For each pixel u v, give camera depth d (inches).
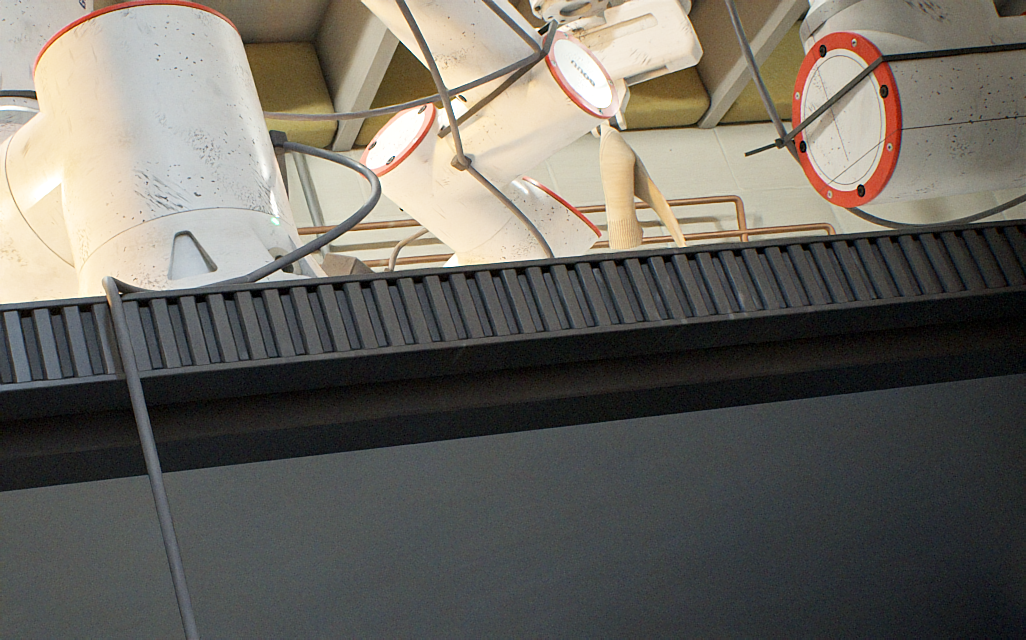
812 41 43.03
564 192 136.73
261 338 28.98
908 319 33.31
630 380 32.16
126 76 34.52
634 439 39.43
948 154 40.63
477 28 47.65
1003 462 48.22
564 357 31.23
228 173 33.75
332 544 41.67
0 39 41.61
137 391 26.54
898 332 34.17
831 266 32.56
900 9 41.05
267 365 28.71
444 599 48.55
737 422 39.93
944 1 40.97
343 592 45.68
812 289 32.17
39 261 36.34
